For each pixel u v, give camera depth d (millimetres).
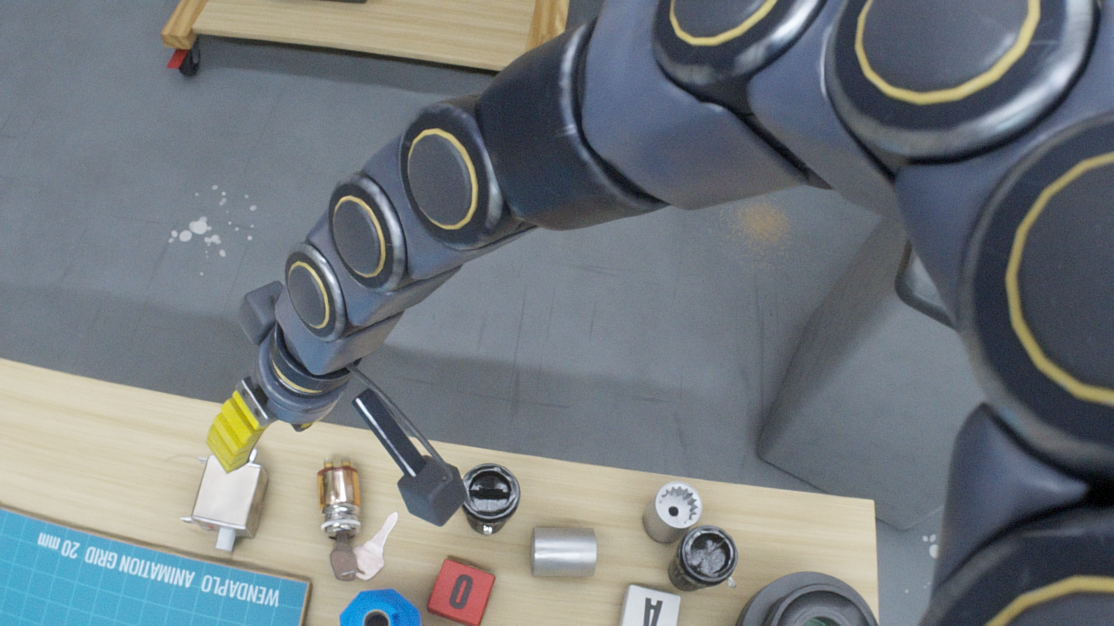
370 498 612
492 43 1813
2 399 601
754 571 623
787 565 628
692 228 1810
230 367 1494
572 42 206
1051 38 108
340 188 283
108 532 565
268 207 1690
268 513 594
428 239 263
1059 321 93
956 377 1092
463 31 1823
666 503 614
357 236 279
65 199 1632
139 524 573
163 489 590
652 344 1645
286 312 356
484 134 226
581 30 209
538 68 212
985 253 106
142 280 1560
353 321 319
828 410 1304
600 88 193
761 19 156
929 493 1346
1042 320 94
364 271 286
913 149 123
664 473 1507
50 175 1659
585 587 600
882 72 127
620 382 1592
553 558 575
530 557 606
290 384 388
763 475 1530
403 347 1567
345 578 564
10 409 599
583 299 1677
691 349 1651
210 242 1627
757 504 652
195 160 1729
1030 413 94
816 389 1287
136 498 582
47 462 583
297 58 1926
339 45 1762
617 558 615
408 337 1580
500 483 575
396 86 1915
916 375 1132
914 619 1415
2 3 1935
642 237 1778
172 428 616
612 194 211
